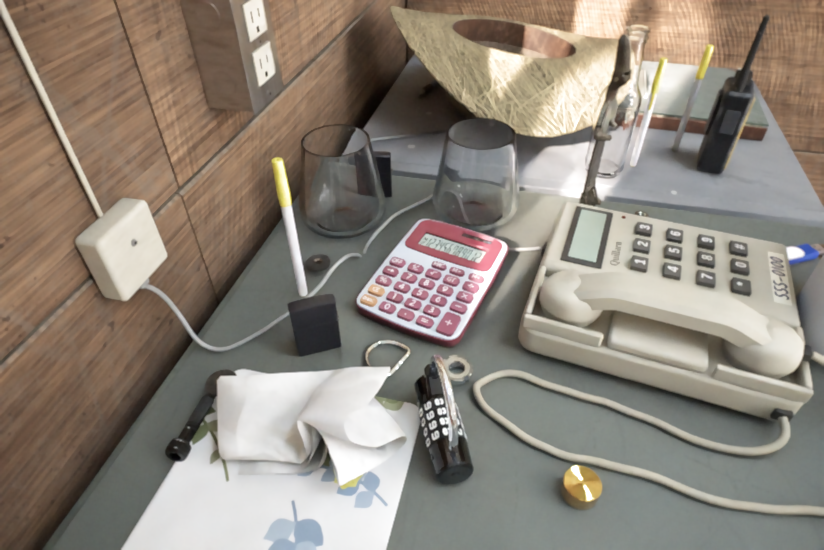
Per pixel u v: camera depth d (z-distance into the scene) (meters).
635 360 0.418
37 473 0.371
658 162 0.754
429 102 0.913
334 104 0.795
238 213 0.578
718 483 0.374
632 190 0.702
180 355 0.514
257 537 0.351
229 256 0.574
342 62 0.801
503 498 0.369
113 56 0.380
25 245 0.335
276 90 0.519
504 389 0.436
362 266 0.553
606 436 0.403
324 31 0.723
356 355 0.465
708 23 0.969
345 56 0.809
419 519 0.359
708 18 0.964
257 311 0.507
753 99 0.656
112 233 0.375
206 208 0.519
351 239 0.586
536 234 0.587
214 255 0.546
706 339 0.417
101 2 0.363
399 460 0.390
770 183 0.709
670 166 0.745
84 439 0.409
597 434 0.404
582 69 0.754
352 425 0.373
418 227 0.560
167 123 0.446
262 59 0.482
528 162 0.760
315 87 0.720
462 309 0.479
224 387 0.404
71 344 0.383
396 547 0.346
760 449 0.382
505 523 0.356
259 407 0.397
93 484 0.385
